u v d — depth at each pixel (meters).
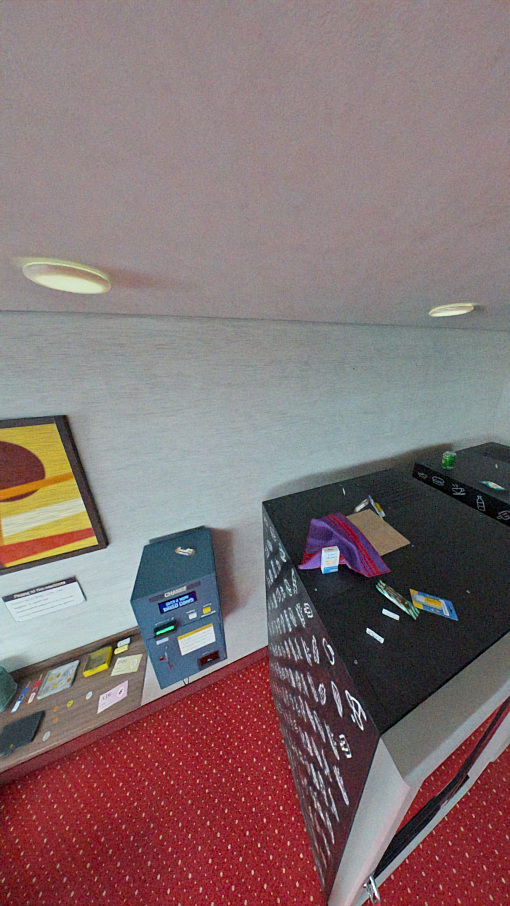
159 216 0.284
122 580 1.144
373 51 0.133
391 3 0.114
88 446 0.914
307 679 0.752
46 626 1.066
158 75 0.142
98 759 1.318
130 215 0.280
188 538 1.173
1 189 0.228
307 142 0.192
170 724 1.453
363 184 0.241
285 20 0.120
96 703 0.991
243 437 1.162
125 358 0.873
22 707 0.977
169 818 1.135
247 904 0.937
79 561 1.035
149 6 0.113
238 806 1.167
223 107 0.162
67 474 0.903
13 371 0.762
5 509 0.857
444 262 0.447
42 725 0.927
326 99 0.159
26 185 0.225
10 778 1.232
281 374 1.138
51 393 0.819
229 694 1.586
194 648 1.066
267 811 1.152
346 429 1.410
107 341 0.836
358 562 0.713
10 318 0.722
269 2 0.113
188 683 1.439
